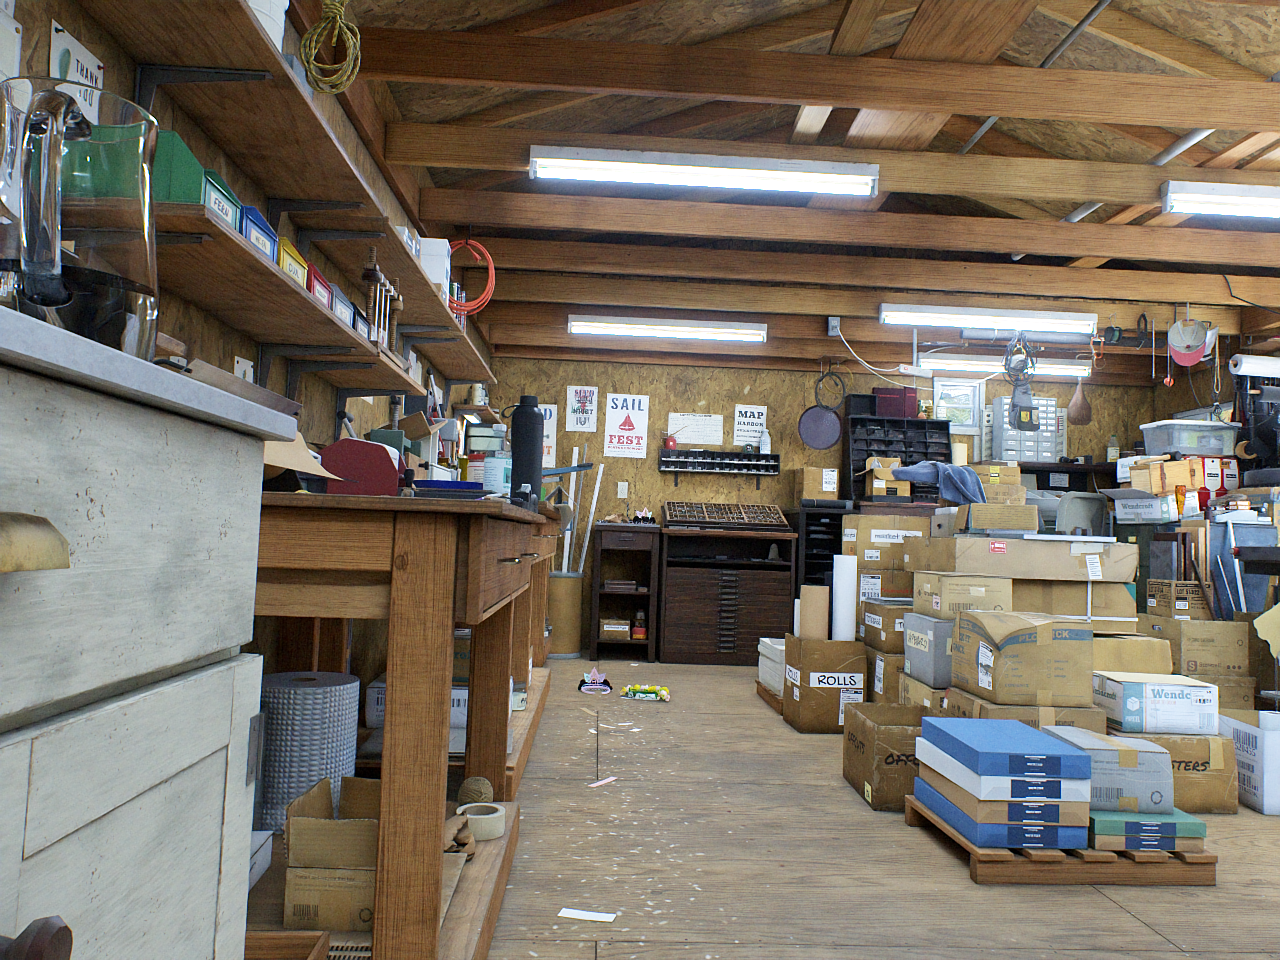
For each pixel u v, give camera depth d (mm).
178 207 1310
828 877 2242
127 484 498
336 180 2111
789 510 6391
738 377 6713
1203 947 1920
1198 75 4086
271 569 1339
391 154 3204
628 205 3855
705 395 6693
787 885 2180
